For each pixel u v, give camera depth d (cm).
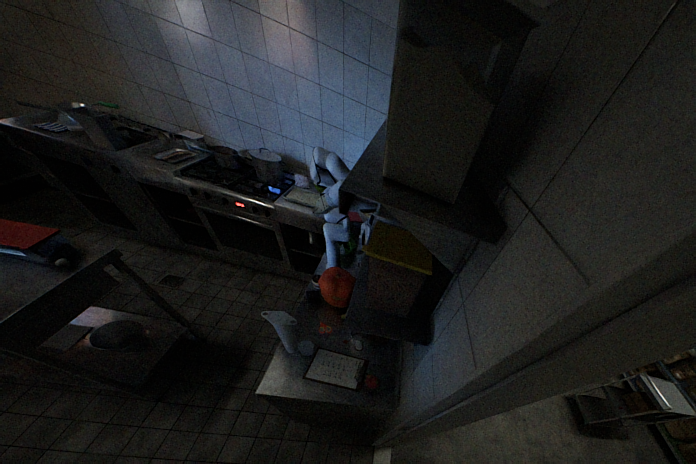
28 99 151.5
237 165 173.0
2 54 131.5
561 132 24.5
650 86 15.6
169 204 178.5
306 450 151.3
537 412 242.4
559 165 24.1
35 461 106.8
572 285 20.0
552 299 22.1
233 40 129.7
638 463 247.2
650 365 306.7
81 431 119.3
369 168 34.6
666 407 184.7
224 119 162.9
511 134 36.2
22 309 73.6
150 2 116.9
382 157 40.6
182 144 168.1
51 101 153.0
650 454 262.9
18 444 107.9
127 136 163.0
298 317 110.2
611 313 18.2
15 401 116.4
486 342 33.2
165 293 183.4
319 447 154.9
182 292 189.0
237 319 191.4
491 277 35.1
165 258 203.2
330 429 164.2
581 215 20.2
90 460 114.2
